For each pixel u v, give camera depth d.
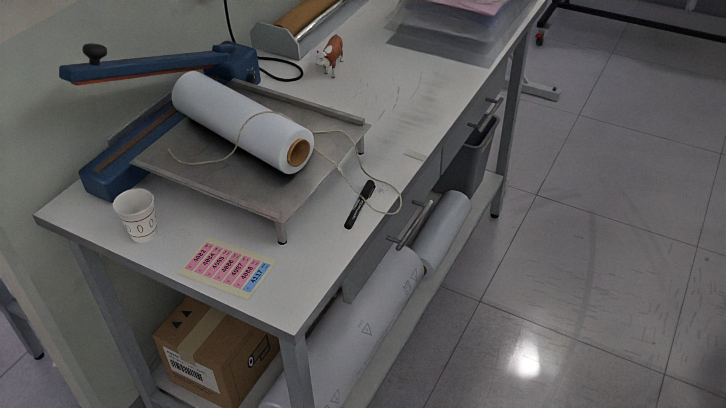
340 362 1.651
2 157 1.256
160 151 1.346
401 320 1.931
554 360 2.080
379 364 1.825
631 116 2.997
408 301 1.981
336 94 1.610
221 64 1.525
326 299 1.173
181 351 1.625
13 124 1.254
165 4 1.503
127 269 1.681
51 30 1.262
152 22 1.485
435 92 1.609
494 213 2.521
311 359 1.642
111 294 1.515
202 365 1.619
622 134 2.903
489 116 1.752
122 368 1.793
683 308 2.217
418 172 1.404
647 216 2.534
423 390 2.012
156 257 1.234
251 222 1.296
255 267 1.207
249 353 1.694
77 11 1.300
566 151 2.825
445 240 2.044
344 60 1.722
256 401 1.750
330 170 1.294
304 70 1.691
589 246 2.427
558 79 3.225
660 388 2.002
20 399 2.013
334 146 1.348
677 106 3.046
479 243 2.447
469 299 2.260
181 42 1.589
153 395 1.789
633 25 3.592
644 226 2.496
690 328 2.158
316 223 1.291
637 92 3.133
